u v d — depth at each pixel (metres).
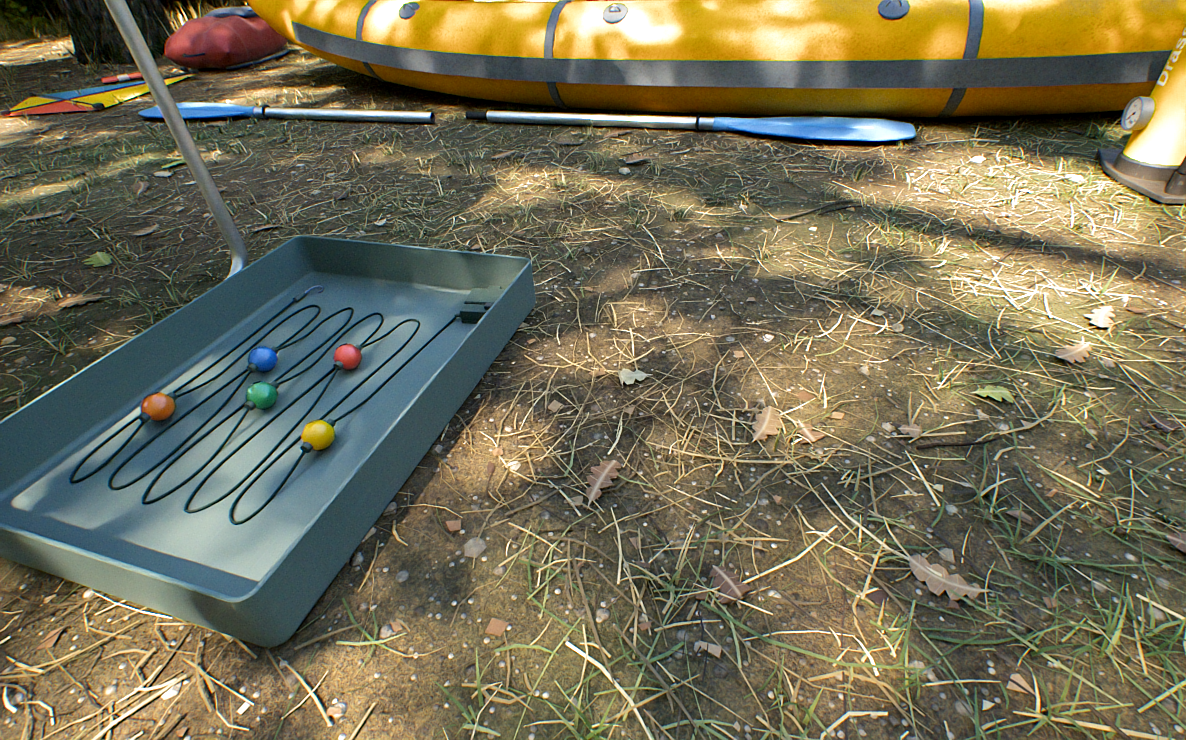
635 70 1.464
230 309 0.823
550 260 0.958
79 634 0.484
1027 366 0.677
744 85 1.406
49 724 0.428
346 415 0.658
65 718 0.431
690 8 1.417
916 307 0.795
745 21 1.367
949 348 0.707
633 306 0.839
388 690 0.434
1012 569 0.482
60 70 2.732
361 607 0.489
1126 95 1.266
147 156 1.559
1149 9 1.187
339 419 0.648
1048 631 0.440
